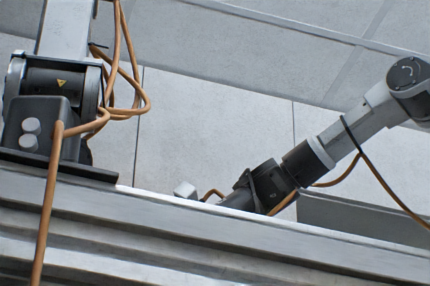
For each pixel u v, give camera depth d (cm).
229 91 260.3
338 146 134.8
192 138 246.0
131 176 232.5
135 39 250.2
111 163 233.0
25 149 85.3
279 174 136.2
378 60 254.3
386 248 92.1
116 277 80.3
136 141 241.8
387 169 261.1
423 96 129.1
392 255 90.1
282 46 251.0
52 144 78.7
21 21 246.1
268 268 85.8
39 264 71.2
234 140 250.1
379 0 237.7
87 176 85.5
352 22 243.8
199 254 84.3
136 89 115.2
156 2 239.9
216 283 83.0
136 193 86.3
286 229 89.9
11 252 78.4
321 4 239.2
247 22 244.6
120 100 246.1
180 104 251.8
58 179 84.7
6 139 86.8
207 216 85.8
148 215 83.8
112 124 240.5
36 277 70.5
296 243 87.2
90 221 82.4
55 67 98.9
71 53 98.9
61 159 85.2
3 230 80.4
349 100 266.9
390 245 92.4
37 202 80.9
